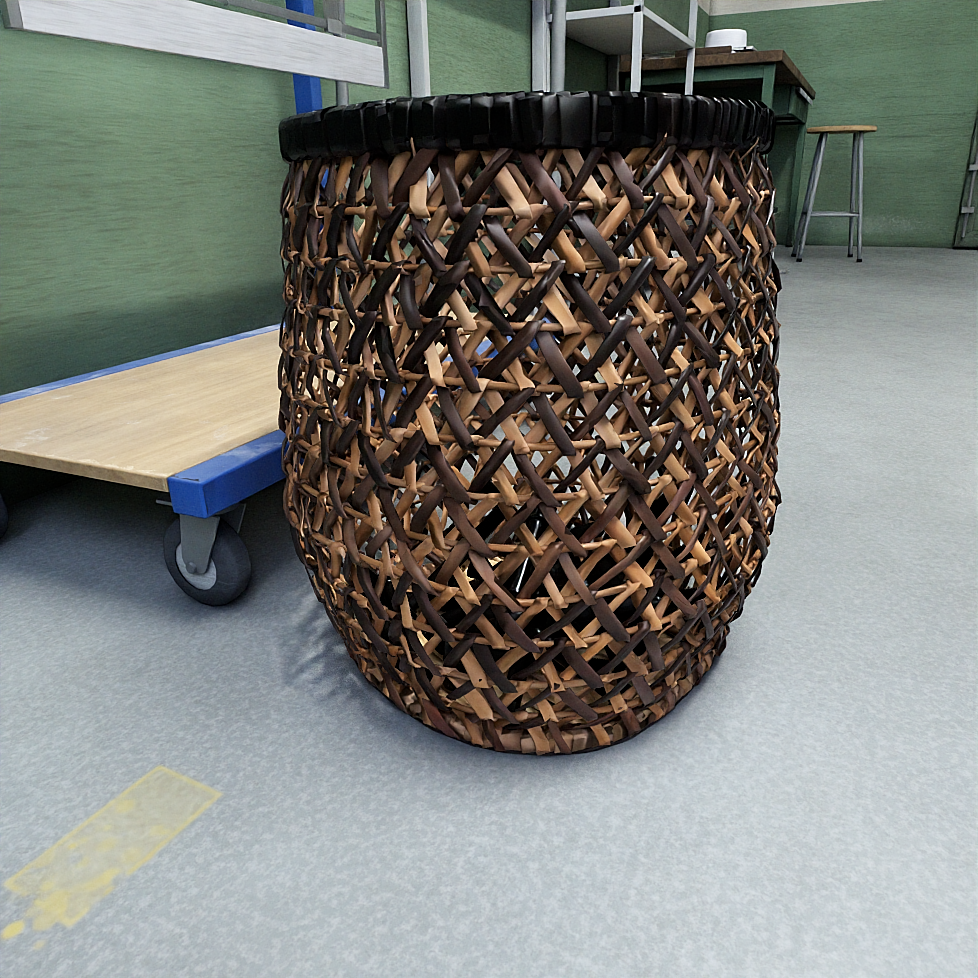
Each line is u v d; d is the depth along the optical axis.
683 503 0.522
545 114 0.423
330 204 0.500
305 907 0.466
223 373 1.071
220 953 0.439
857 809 0.529
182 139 1.255
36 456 0.759
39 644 0.744
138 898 0.474
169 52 0.904
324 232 0.521
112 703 0.656
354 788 0.559
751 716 0.624
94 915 0.463
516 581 0.685
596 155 0.439
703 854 0.497
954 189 4.373
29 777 0.574
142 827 0.527
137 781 0.569
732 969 0.423
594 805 0.539
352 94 1.637
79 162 1.098
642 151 0.453
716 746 0.592
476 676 0.544
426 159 0.448
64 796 0.555
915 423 1.342
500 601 0.503
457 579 0.510
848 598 0.793
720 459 0.538
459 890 0.476
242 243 1.411
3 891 0.479
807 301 2.657
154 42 0.882
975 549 0.889
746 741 0.596
